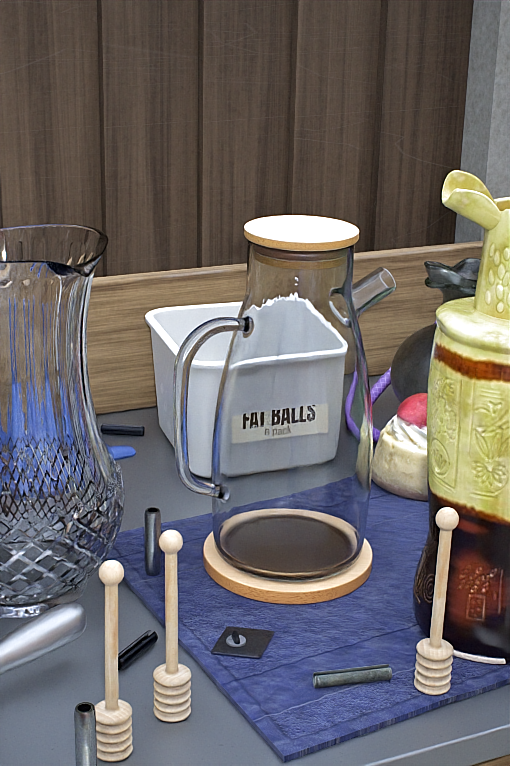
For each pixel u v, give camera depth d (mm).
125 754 635
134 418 1071
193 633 741
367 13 1175
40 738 651
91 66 1081
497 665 716
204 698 687
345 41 1171
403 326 1177
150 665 716
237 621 755
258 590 773
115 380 1070
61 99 1076
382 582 803
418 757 648
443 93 1237
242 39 1124
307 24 1143
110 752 630
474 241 1273
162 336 965
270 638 733
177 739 652
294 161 1182
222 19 1107
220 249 1181
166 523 875
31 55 1049
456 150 1270
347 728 658
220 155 1149
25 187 1083
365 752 646
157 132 1121
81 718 597
